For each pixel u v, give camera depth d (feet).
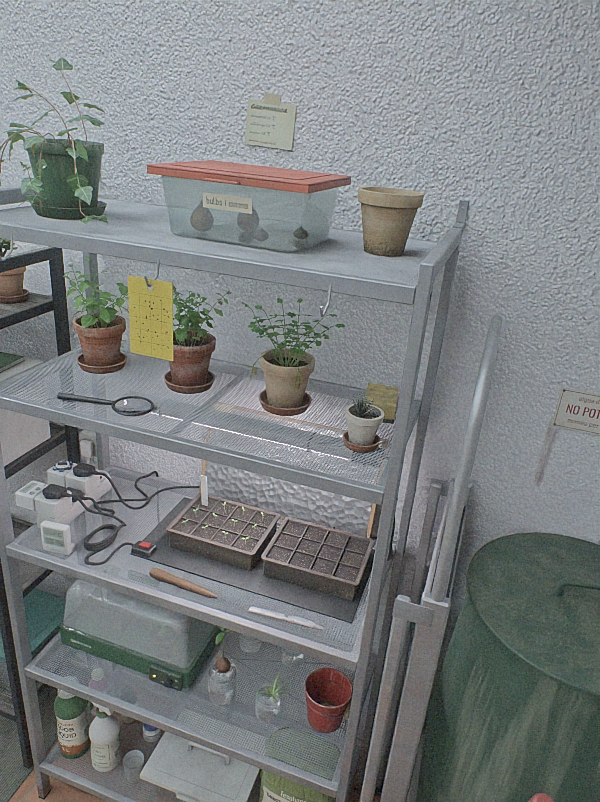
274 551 4.488
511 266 4.001
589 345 4.023
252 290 4.674
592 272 3.855
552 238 3.863
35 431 5.268
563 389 4.170
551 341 4.094
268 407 4.042
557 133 3.641
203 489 4.863
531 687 3.456
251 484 5.145
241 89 4.150
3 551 4.591
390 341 4.463
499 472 4.565
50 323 5.447
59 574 6.710
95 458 5.880
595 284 3.878
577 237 3.814
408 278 3.013
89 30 4.339
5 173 5.017
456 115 3.780
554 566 4.104
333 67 3.911
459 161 3.868
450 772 4.075
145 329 3.312
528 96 3.622
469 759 3.901
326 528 4.756
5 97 4.760
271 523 4.762
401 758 3.901
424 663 3.549
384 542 3.426
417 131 3.884
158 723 4.753
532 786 3.614
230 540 4.569
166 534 4.806
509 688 3.565
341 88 3.938
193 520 4.731
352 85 3.912
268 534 4.730
